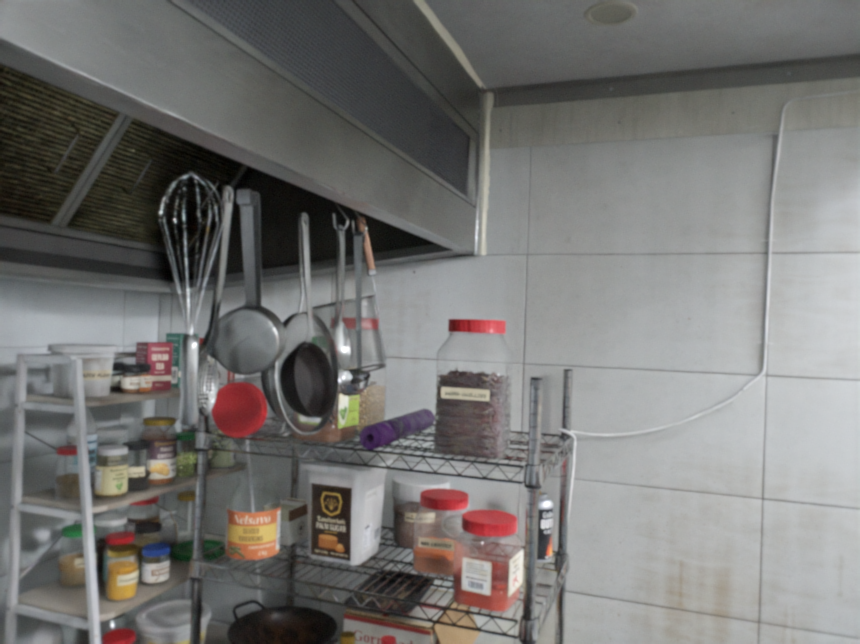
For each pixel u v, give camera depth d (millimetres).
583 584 1774
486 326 1397
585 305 1788
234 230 2163
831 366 1591
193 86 750
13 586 1520
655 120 1742
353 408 1561
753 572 1638
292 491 1999
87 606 1497
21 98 1411
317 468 1603
